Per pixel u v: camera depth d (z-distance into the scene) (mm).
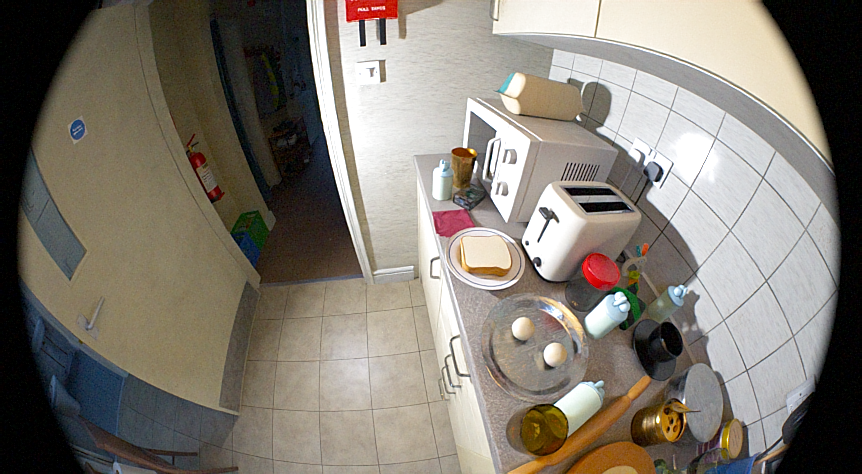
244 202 1675
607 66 473
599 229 378
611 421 249
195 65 770
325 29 522
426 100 805
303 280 1564
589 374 348
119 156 318
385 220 1209
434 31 610
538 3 337
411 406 1038
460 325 444
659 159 404
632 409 280
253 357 1127
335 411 987
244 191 1603
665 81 306
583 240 394
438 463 830
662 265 446
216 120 1121
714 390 189
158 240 579
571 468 217
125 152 346
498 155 609
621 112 492
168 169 622
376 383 1116
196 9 480
